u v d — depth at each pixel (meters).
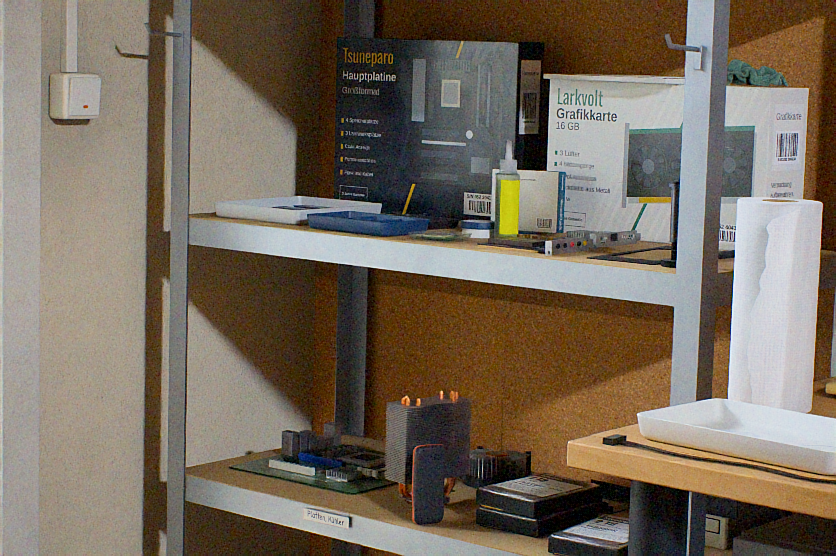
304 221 2.697
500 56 2.768
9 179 2.675
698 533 2.278
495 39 2.920
